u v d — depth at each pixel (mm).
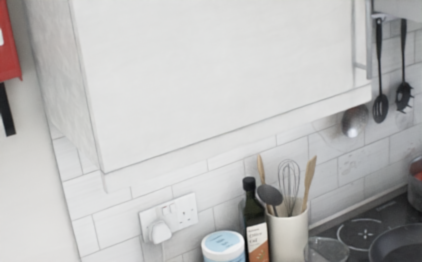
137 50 962
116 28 932
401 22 1632
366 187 1820
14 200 1290
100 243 1422
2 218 1290
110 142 993
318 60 1151
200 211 1536
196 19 995
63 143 1294
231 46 1046
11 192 1281
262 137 1150
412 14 1091
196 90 1040
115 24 929
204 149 1094
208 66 1036
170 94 1018
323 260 1609
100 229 1409
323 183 1721
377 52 1620
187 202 1496
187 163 1086
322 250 1639
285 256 1581
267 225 1576
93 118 967
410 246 1596
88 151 1048
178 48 997
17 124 1239
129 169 1032
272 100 1128
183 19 984
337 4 1130
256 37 1065
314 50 1138
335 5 1128
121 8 925
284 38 1095
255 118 1122
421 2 1063
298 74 1138
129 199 1422
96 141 992
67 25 934
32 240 1343
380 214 1759
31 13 1114
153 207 1455
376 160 1803
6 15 1110
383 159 1818
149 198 1448
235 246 1498
